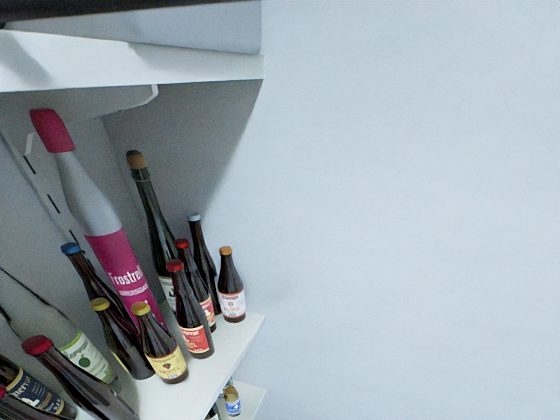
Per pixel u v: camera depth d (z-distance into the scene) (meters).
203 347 0.522
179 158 0.438
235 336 0.604
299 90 0.325
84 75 0.150
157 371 0.475
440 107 0.296
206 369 0.537
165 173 0.466
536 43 0.246
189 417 0.462
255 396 0.939
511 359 0.513
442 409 0.703
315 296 0.561
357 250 0.453
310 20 0.281
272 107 0.347
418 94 0.294
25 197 0.371
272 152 0.386
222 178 0.439
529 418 0.618
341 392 0.808
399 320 0.534
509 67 0.261
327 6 0.270
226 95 0.354
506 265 0.393
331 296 0.546
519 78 0.264
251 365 0.870
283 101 0.338
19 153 0.343
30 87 0.131
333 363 0.713
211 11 0.206
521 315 0.442
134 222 0.553
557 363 0.486
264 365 0.842
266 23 0.293
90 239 0.332
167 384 0.512
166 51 0.193
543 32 0.240
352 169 0.368
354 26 0.274
